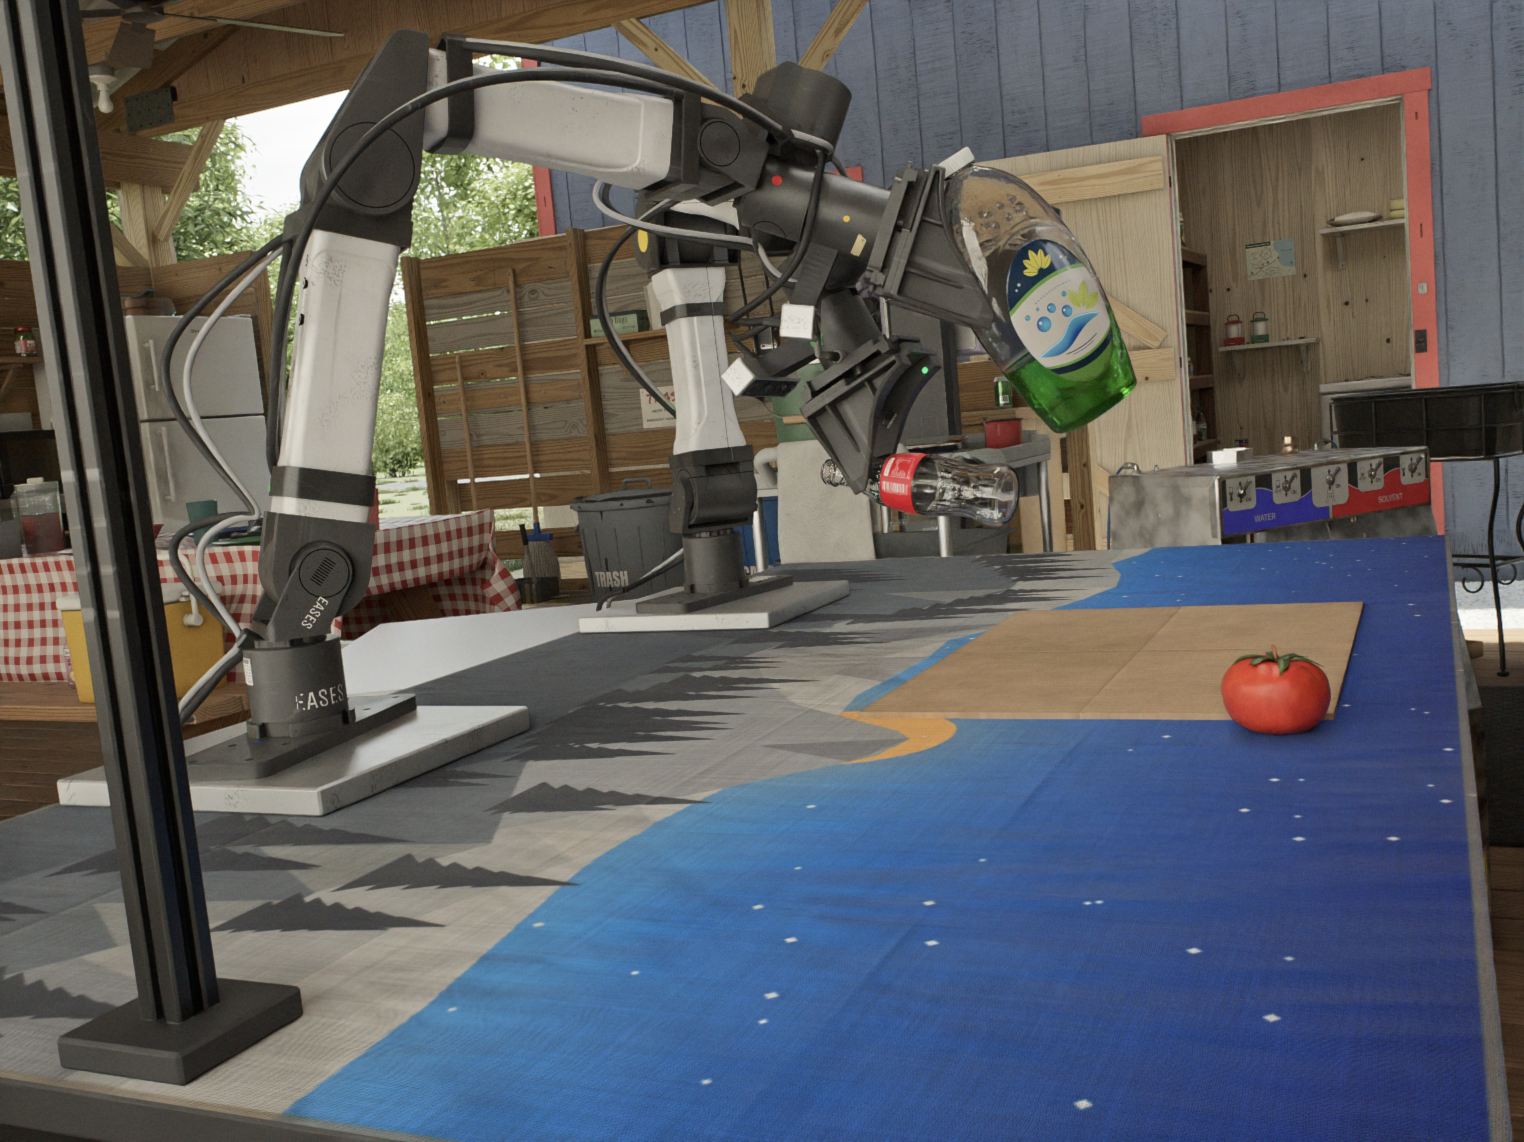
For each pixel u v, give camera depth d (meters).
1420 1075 0.421
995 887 0.614
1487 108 5.848
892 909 0.599
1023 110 6.683
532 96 0.996
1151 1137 0.400
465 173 49.683
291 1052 0.511
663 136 1.031
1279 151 8.711
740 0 5.823
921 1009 0.498
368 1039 0.516
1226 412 9.064
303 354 0.942
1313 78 6.119
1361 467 2.199
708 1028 0.499
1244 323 8.941
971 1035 0.474
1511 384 4.295
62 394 0.495
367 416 0.959
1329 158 8.593
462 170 49.405
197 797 0.874
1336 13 6.044
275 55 7.053
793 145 1.076
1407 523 2.321
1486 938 0.513
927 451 3.273
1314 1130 0.396
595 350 6.328
